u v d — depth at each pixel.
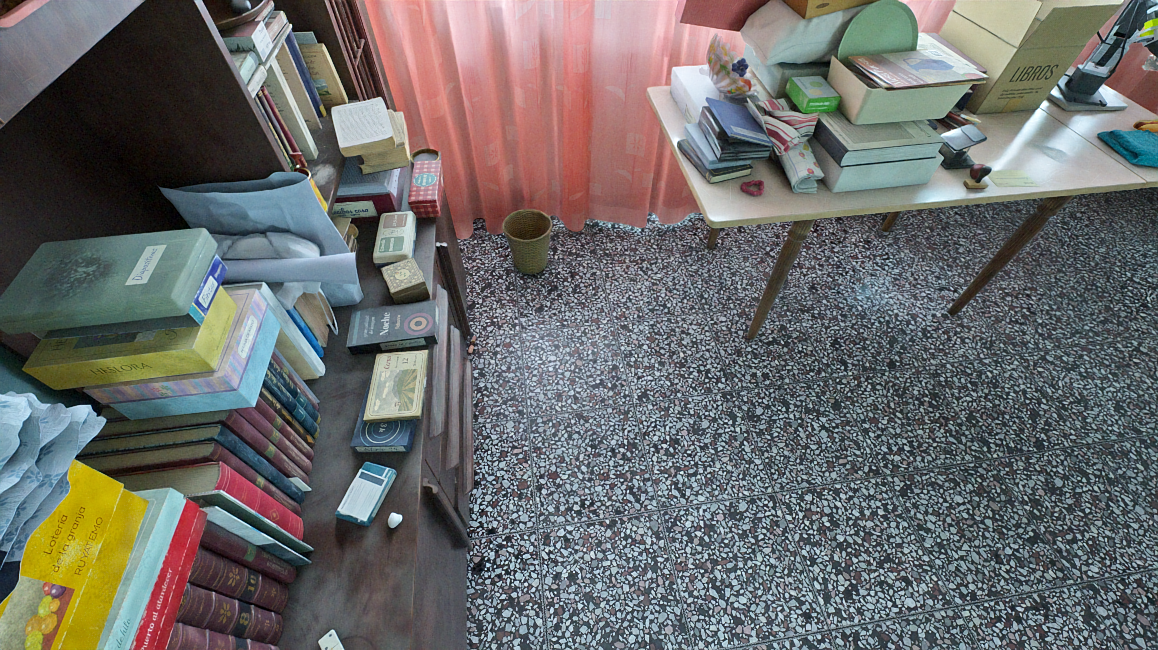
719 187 1.459
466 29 1.671
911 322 2.115
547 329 2.067
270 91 1.092
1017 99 1.725
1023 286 2.259
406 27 1.638
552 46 1.836
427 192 1.375
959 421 1.817
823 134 1.417
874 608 1.430
